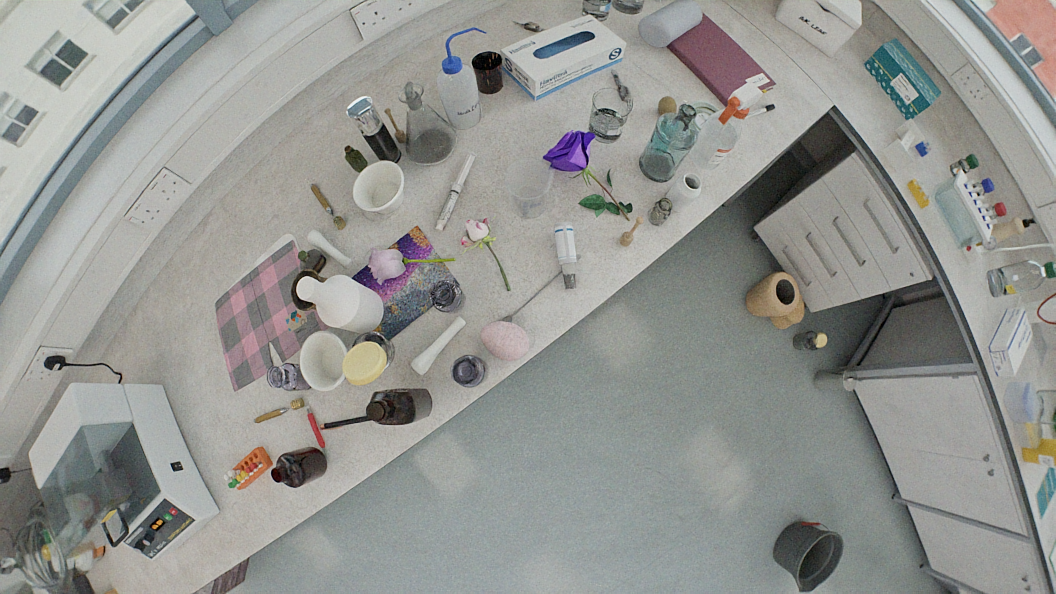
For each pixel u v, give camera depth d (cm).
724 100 72.0
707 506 140.8
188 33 45.5
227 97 47.1
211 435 60.0
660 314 155.8
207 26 45.1
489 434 147.5
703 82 74.2
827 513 136.9
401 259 62.9
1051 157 47.8
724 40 75.3
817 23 72.1
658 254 66.8
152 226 51.4
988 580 75.2
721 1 81.8
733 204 165.0
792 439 145.1
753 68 73.7
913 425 105.3
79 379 58.3
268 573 131.0
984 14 56.2
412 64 75.1
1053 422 55.7
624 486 143.4
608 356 152.9
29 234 38.3
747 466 143.6
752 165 70.5
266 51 47.0
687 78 74.6
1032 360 61.2
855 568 128.6
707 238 161.8
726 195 69.1
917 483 111.4
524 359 63.6
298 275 55.8
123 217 44.1
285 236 67.4
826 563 114.5
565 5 79.0
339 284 51.5
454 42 76.3
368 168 63.7
